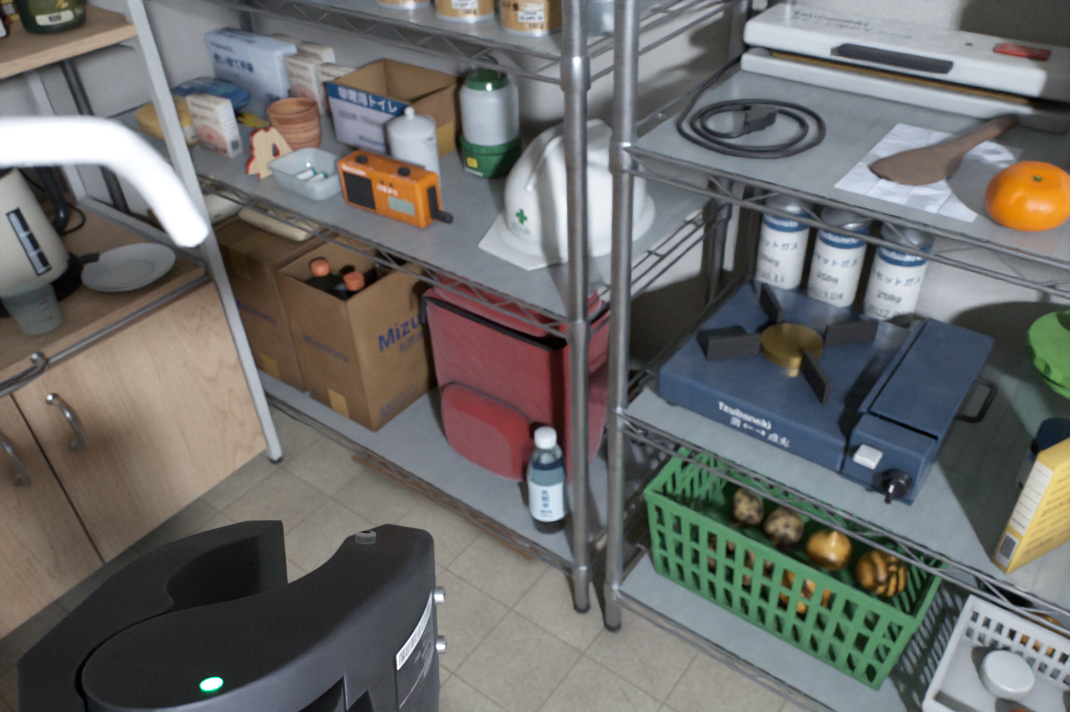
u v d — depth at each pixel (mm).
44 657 190
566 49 899
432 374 1775
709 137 912
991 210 749
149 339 1453
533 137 1579
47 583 1459
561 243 1230
